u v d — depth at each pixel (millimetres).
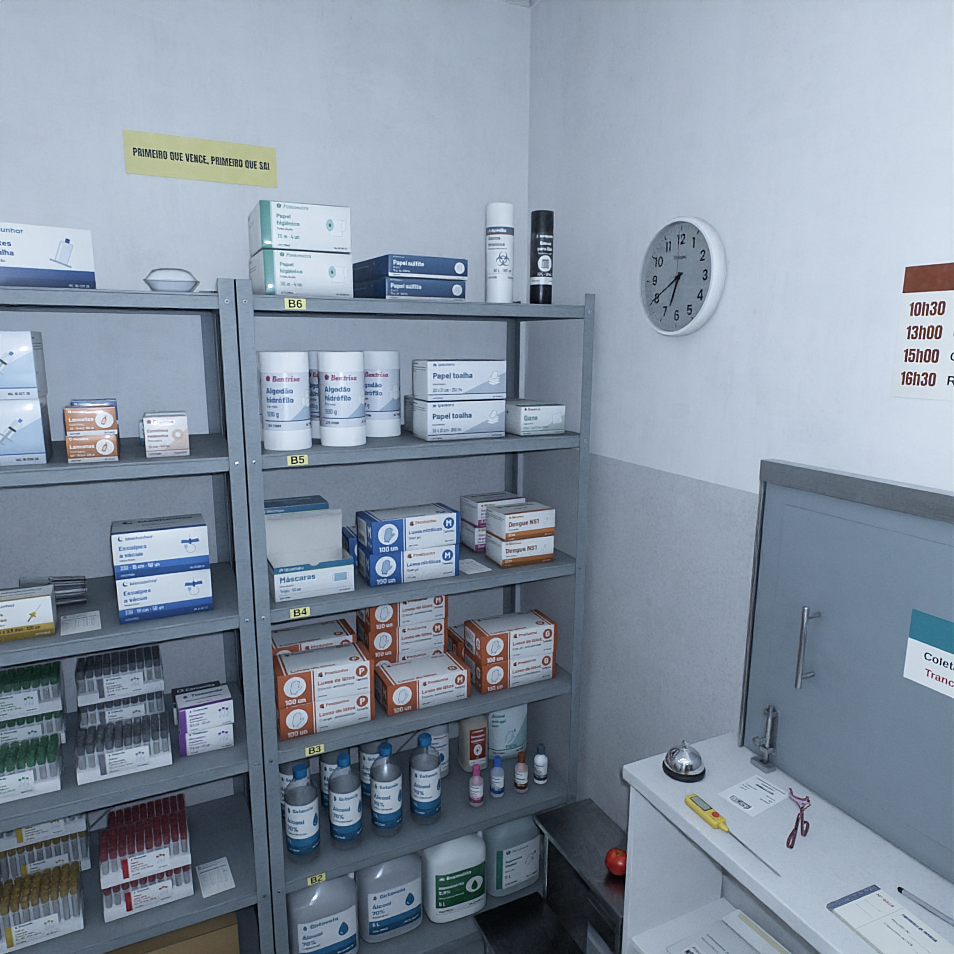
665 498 1725
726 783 1401
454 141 2055
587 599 2070
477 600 2372
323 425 1680
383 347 2073
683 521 1674
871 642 1229
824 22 1244
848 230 1235
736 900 1617
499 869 2165
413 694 1876
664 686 1786
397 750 2322
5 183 1615
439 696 1913
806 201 1306
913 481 1167
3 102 1587
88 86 1651
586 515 1960
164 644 1952
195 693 1723
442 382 1743
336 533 1807
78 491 1792
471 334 2188
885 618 1202
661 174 1646
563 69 1963
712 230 1496
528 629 2000
